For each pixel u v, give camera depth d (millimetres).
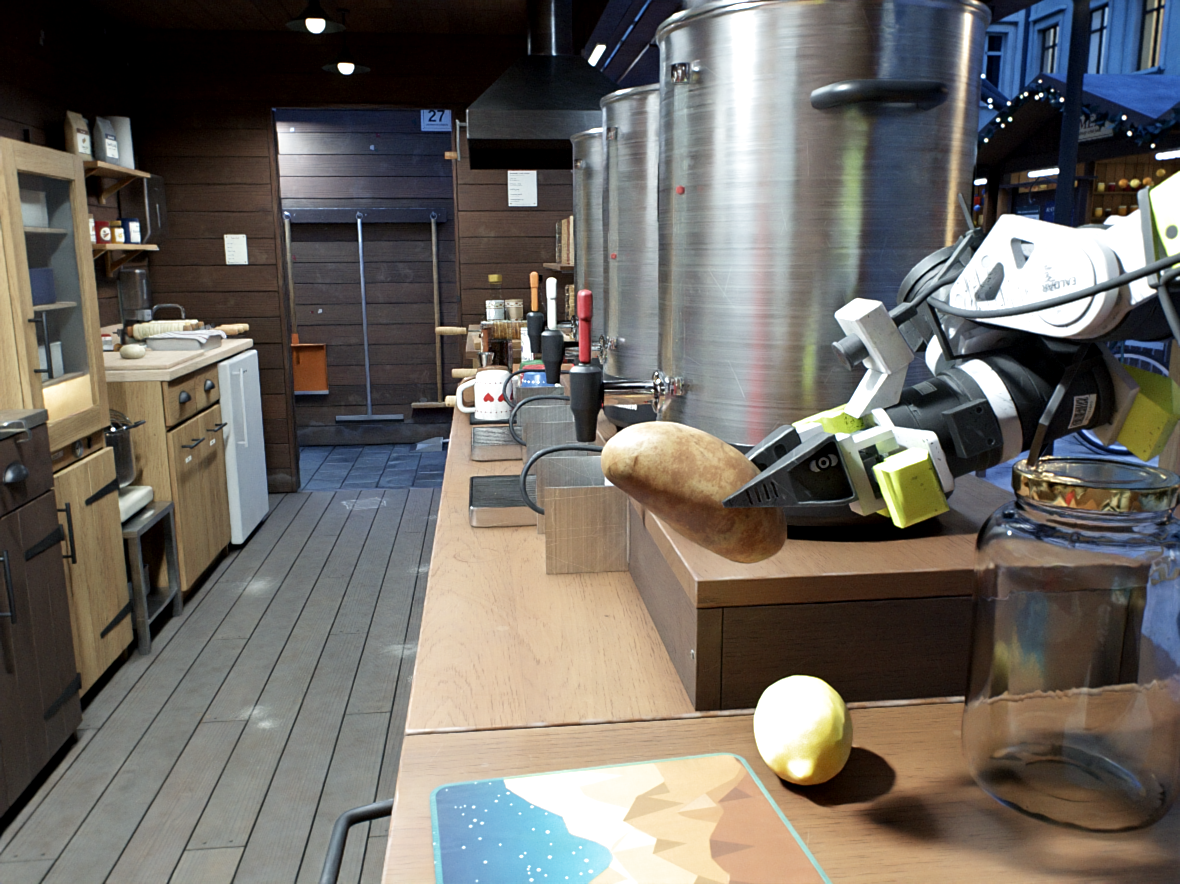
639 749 639
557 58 2878
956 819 558
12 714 2188
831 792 587
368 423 6494
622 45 3811
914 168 702
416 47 4853
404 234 6278
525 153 3362
